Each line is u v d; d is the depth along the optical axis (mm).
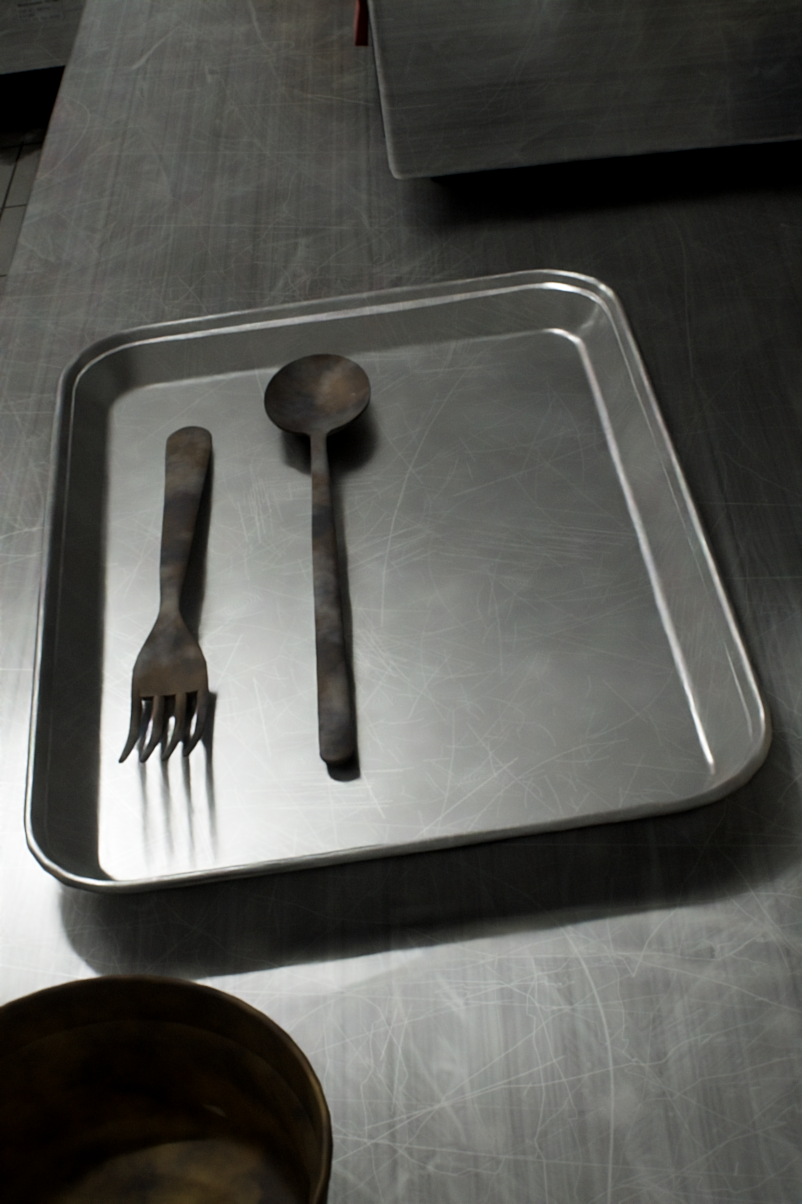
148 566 686
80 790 596
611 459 704
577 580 654
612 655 624
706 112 839
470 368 759
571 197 858
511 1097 499
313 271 832
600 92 832
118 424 757
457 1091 503
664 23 813
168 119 966
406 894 557
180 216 885
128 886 545
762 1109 487
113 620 665
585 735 597
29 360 803
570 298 770
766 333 758
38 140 2943
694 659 612
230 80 994
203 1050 475
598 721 601
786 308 770
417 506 695
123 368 773
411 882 561
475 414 735
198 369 774
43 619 639
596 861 559
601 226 835
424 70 824
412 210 864
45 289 847
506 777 587
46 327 822
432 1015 523
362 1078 509
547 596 650
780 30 815
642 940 535
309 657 639
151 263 854
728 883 547
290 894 562
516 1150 486
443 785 588
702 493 685
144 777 604
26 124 2994
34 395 782
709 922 537
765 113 840
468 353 768
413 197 873
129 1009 477
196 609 665
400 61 821
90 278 850
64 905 568
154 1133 494
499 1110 497
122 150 945
